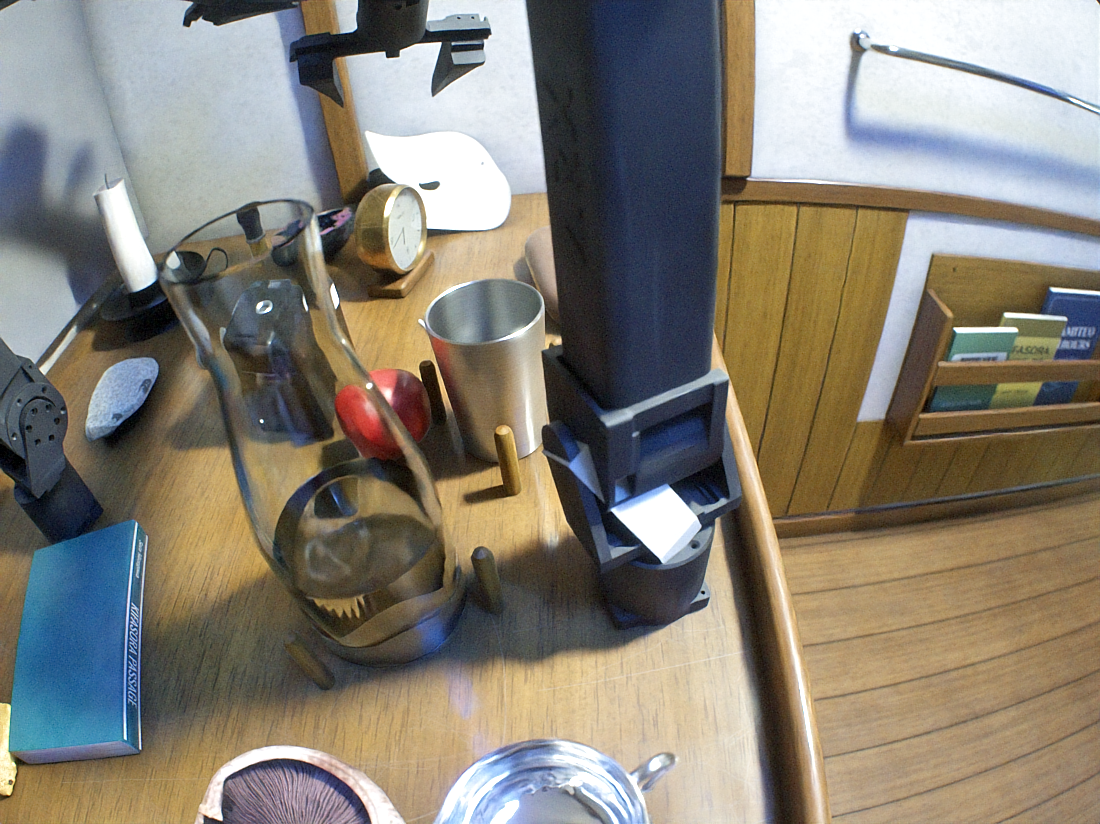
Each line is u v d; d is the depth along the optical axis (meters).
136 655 0.325
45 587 0.347
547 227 0.608
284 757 0.250
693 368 0.251
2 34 0.398
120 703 0.284
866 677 0.986
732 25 0.587
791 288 0.850
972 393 0.893
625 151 0.181
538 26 0.176
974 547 1.142
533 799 0.259
